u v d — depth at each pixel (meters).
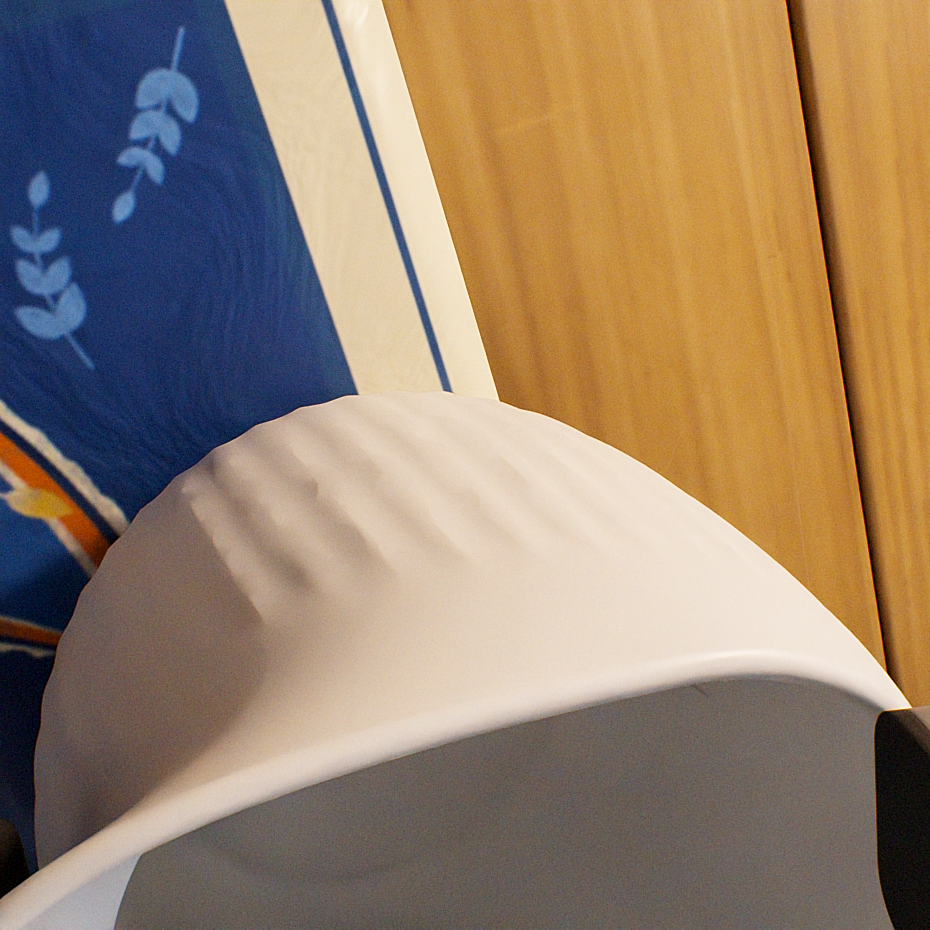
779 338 0.192
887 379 0.204
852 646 0.097
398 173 0.160
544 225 0.170
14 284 0.143
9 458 0.147
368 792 0.172
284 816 0.167
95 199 0.145
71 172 0.143
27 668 0.154
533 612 0.085
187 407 0.155
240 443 0.134
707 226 0.182
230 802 0.068
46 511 0.150
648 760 0.174
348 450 0.118
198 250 0.151
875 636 0.216
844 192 0.191
